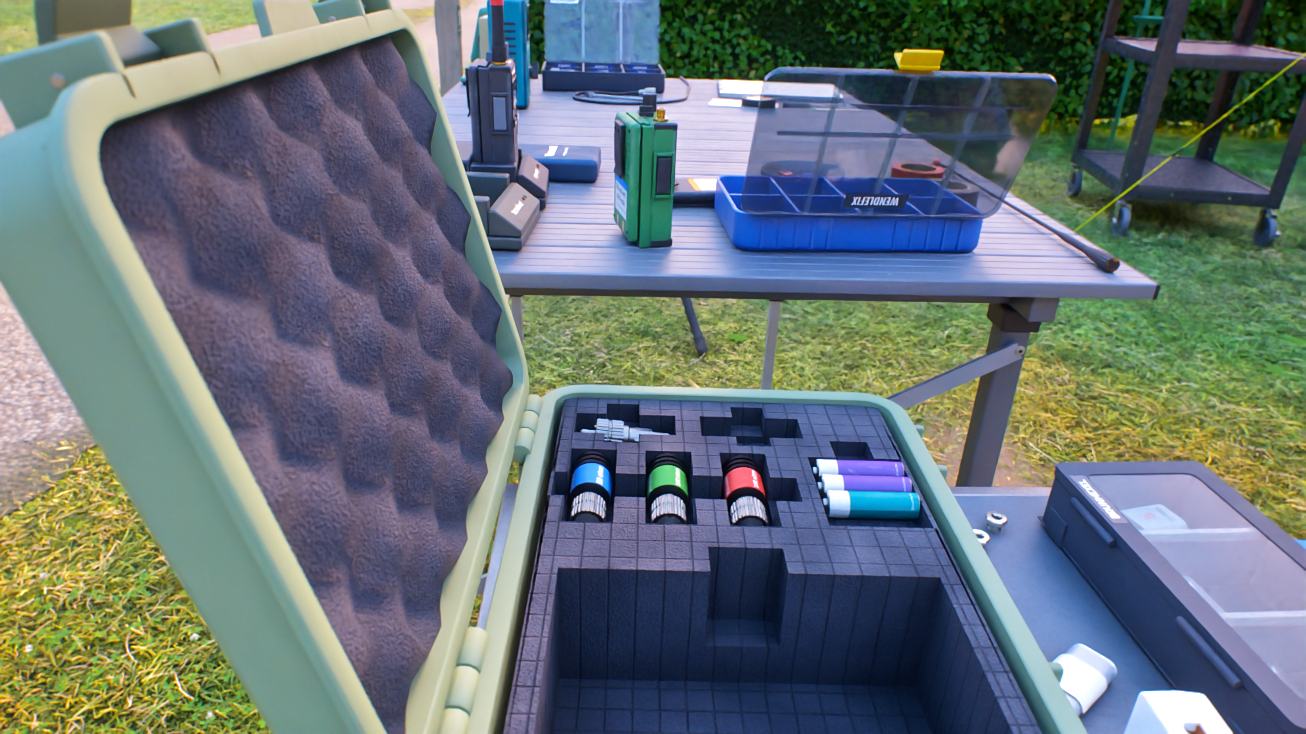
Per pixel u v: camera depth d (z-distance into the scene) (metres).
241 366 0.235
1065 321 2.492
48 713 1.126
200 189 0.232
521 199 0.715
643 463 0.468
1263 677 0.392
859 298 0.705
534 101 1.334
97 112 0.188
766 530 0.418
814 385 2.047
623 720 0.396
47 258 0.189
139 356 0.198
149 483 0.216
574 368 2.104
